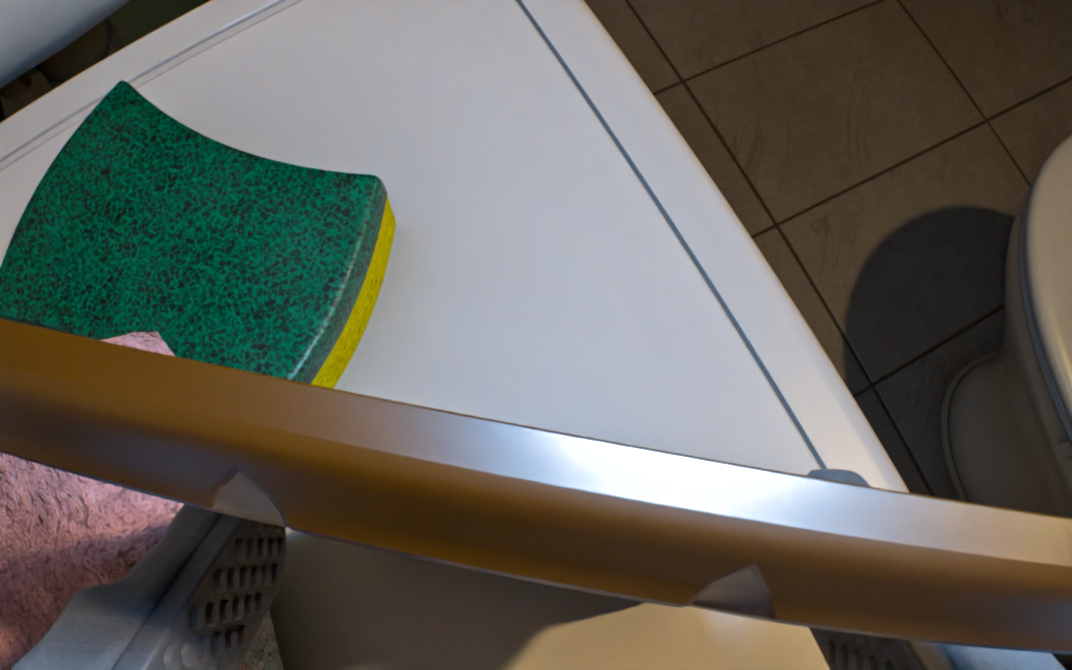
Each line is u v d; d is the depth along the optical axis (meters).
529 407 0.212
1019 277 0.721
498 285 0.220
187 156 0.201
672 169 0.227
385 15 0.242
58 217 0.199
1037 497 0.855
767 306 0.217
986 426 0.955
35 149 0.235
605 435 0.210
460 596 0.201
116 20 1.258
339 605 0.201
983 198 1.145
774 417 0.210
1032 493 0.867
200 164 0.201
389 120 0.233
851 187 1.154
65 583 0.161
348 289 0.193
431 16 0.241
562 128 0.231
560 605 0.200
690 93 1.195
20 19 0.227
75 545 0.157
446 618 0.200
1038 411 0.724
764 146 1.170
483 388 0.213
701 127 1.179
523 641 0.198
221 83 0.238
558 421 0.211
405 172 0.228
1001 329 1.096
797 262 1.127
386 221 0.211
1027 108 1.182
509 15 0.240
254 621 0.112
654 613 0.199
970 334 1.095
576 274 0.220
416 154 0.230
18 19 0.227
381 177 0.228
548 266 0.221
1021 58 1.206
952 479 1.046
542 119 0.231
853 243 1.131
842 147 1.168
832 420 0.209
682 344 0.215
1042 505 0.849
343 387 0.214
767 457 0.207
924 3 1.232
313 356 0.190
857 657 0.091
